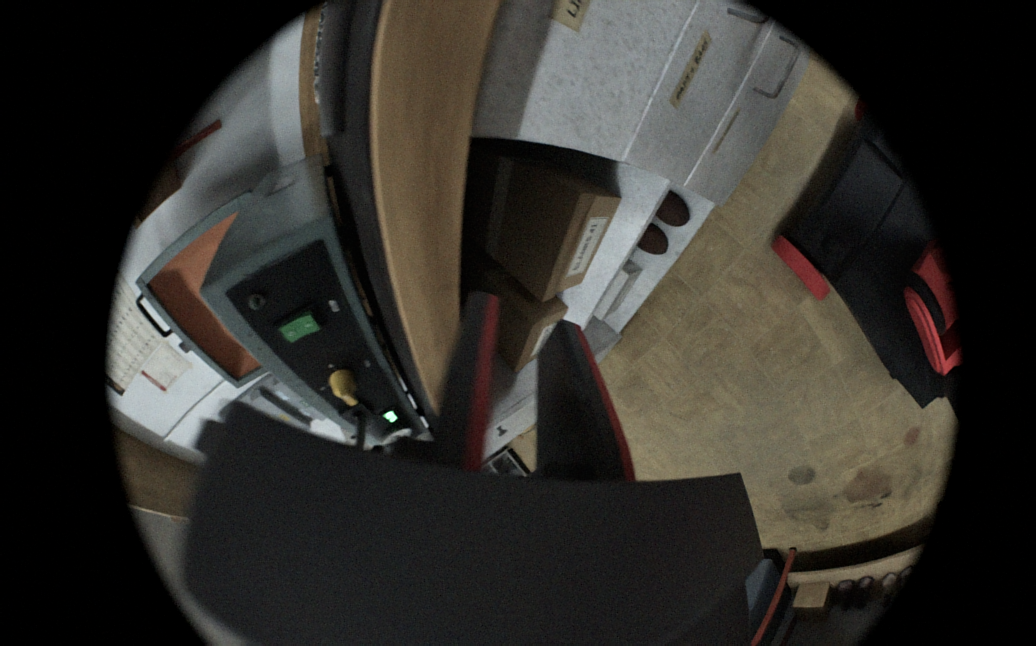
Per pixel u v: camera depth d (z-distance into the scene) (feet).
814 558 1.477
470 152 1.117
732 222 1.578
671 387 3.171
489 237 1.446
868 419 0.887
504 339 1.988
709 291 2.154
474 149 1.079
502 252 1.430
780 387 1.850
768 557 2.228
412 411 1.399
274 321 0.400
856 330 0.901
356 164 0.199
